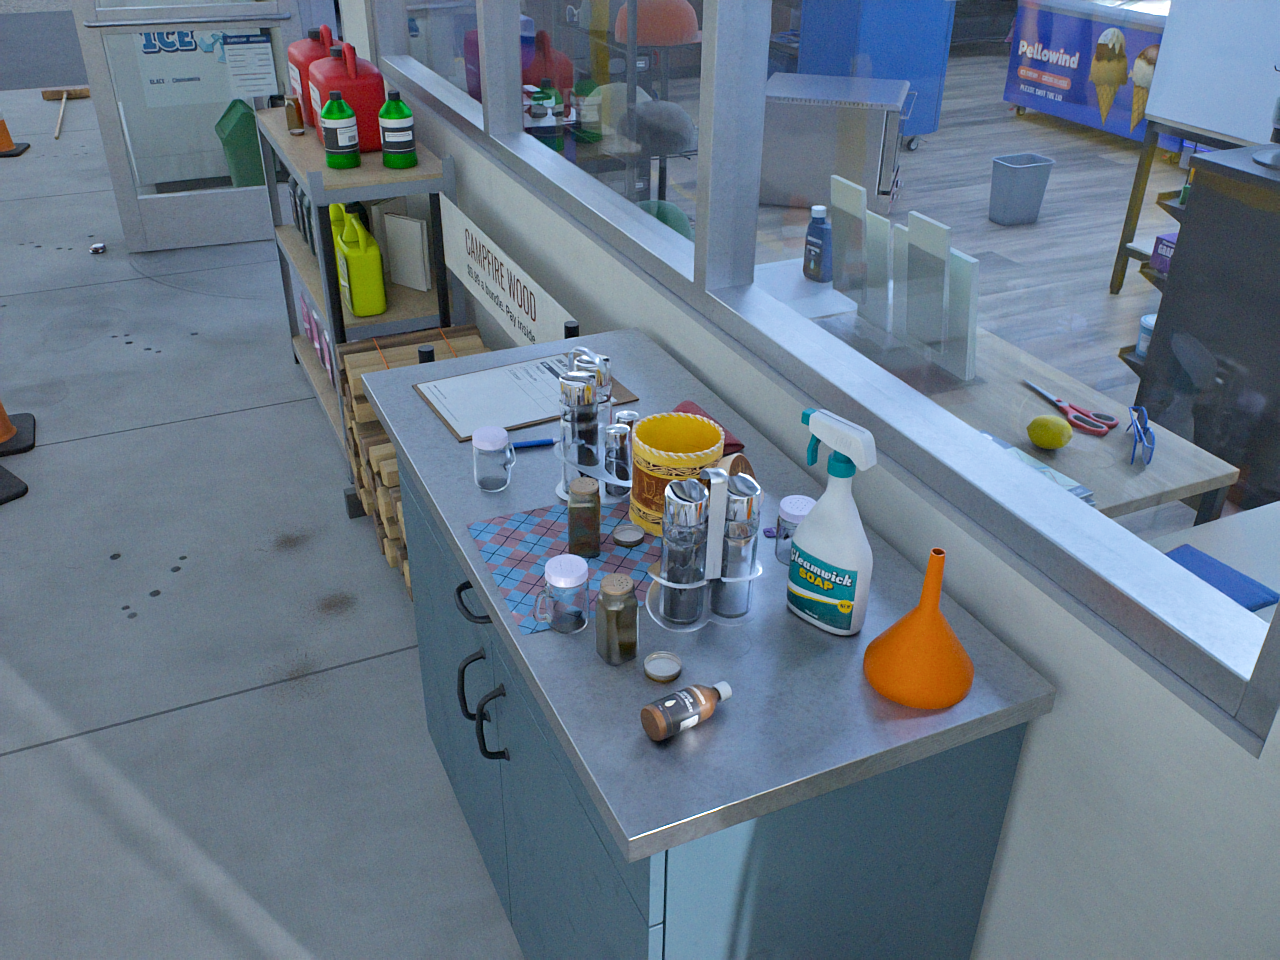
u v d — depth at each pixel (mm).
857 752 1205
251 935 2084
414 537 2080
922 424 1584
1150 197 6168
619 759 1194
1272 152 3191
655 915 1231
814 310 2504
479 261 2829
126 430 3773
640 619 1402
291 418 3857
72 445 3682
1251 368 3235
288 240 3863
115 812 2337
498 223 2990
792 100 5726
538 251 2740
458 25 3460
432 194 3046
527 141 2928
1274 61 4014
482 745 1686
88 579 3043
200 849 2256
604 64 3103
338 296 3070
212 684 2681
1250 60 4095
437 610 2018
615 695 1281
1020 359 2092
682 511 1299
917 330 1981
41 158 6696
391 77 3846
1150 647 1226
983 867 1476
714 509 1309
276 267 5129
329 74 3203
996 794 1404
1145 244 4779
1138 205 4710
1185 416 3481
